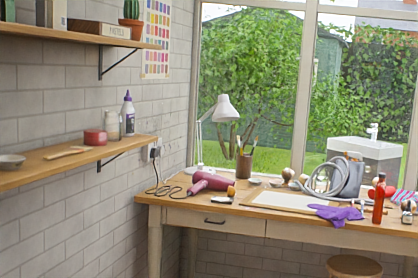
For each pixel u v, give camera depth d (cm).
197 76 271.7
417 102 259.1
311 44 259.7
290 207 212.0
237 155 257.1
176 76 249.7
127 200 210.6
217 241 284.5
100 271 194.2
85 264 182.1
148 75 216.4
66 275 170.2
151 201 209.1
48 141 151.3
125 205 209.3
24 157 121.2
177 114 257.3
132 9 171.4
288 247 280.2
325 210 209.8
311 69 263.9
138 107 210.6
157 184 225.4
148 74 216.2
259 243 281.8
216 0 261.5
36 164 126.1
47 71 146.8
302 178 249.0
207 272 288.9
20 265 145.0
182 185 234.1
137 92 207.9
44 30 114.5
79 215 173.9
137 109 209.8
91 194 180.4
